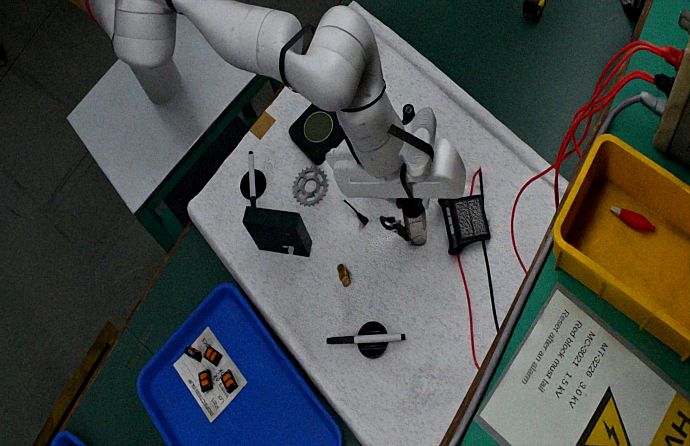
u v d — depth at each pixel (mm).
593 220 660
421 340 979
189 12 746
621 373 592
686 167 659
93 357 1977
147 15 776
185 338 1092
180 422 1040
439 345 969
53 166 2350
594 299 629
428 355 967
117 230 2158
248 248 1108
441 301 996
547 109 1126
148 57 796
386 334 973
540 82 1151
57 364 2002
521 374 616
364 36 685
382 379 967
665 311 603
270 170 1161
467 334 967
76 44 2600
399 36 1262
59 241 2199
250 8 725
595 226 657
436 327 982
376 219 1076
